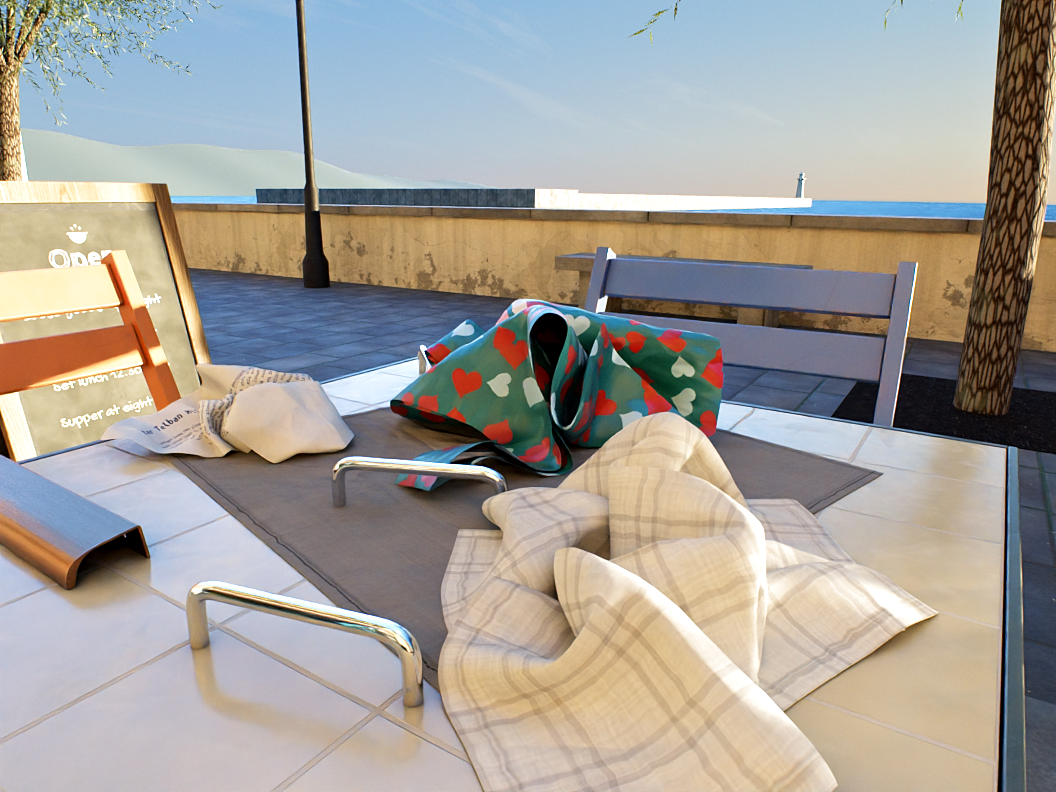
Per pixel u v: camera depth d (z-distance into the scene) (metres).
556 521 0.348
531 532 0.340
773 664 0.293
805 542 0.398
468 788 0.231
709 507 0.315
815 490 0.470
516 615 0.299
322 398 0.548
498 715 0.263
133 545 0.381
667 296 1.081
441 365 0.548
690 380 0.560
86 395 1.694
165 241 1.898
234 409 0.498
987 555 0.386
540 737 0.252
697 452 0.363
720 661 0.249
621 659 0.260
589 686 0.261
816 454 0.539
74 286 0.938
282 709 0.266
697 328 1.050
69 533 0.365
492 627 0.292
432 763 0.242
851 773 0.238
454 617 0.320
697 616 0.283
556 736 0.253
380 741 0.251
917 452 0.545
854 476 0.495
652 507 0.334
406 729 0.257
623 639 0.259
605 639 0.256
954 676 0.287
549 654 0.285
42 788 0.228
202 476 0.485
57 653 0.297
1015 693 0.276
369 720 0.261
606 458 0.399
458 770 0.239
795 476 0.494
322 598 0.341
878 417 0.911
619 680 0.260
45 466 0.502
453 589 0.345
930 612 0.329
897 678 0.286
